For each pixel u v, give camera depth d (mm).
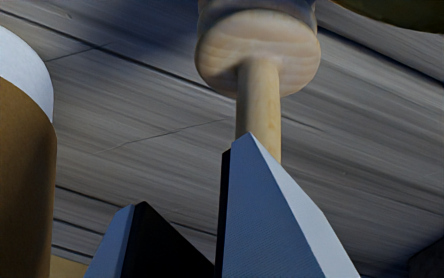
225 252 71
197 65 115
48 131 144
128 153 180
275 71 108
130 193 195
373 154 166
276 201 71
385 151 165
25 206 125
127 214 94
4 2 148
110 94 164
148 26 146
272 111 102
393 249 200
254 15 106
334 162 171
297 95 154
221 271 70
